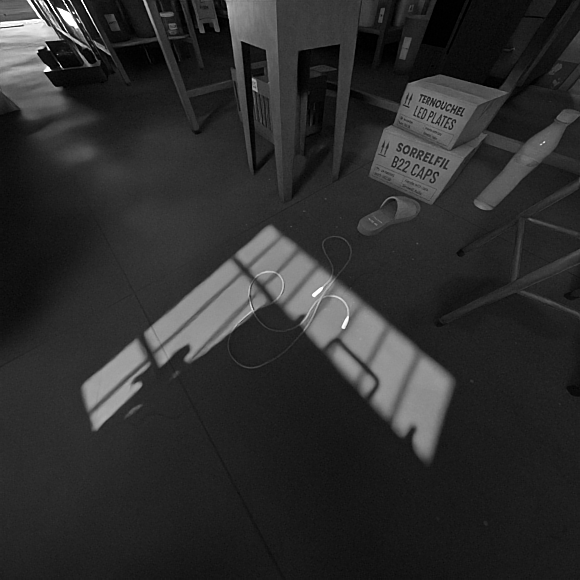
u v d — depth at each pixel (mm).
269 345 478
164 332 497
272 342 482
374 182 829
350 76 573
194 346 478
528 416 402
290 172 680
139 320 513
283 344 480
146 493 346
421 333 493
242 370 449
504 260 611
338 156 753
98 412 409
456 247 640
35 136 1061
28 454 374
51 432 392
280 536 320
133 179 847
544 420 399
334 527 324
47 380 440
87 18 1490
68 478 357
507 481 352
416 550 311
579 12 1003
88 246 648
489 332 493
